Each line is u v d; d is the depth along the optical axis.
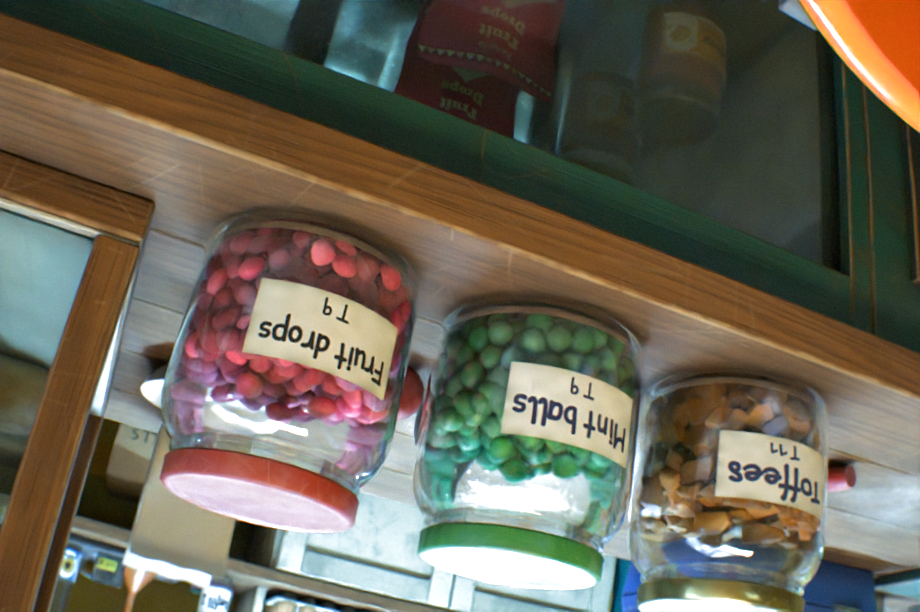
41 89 0.468
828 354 0.608
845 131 0.725
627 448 0.568
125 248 0.537
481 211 0.541
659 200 0.621
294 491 0.484
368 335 0.521
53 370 0.498
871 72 0.171
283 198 0.530
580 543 0.537
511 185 0.580
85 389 0.501
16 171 0.526
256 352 0.494
